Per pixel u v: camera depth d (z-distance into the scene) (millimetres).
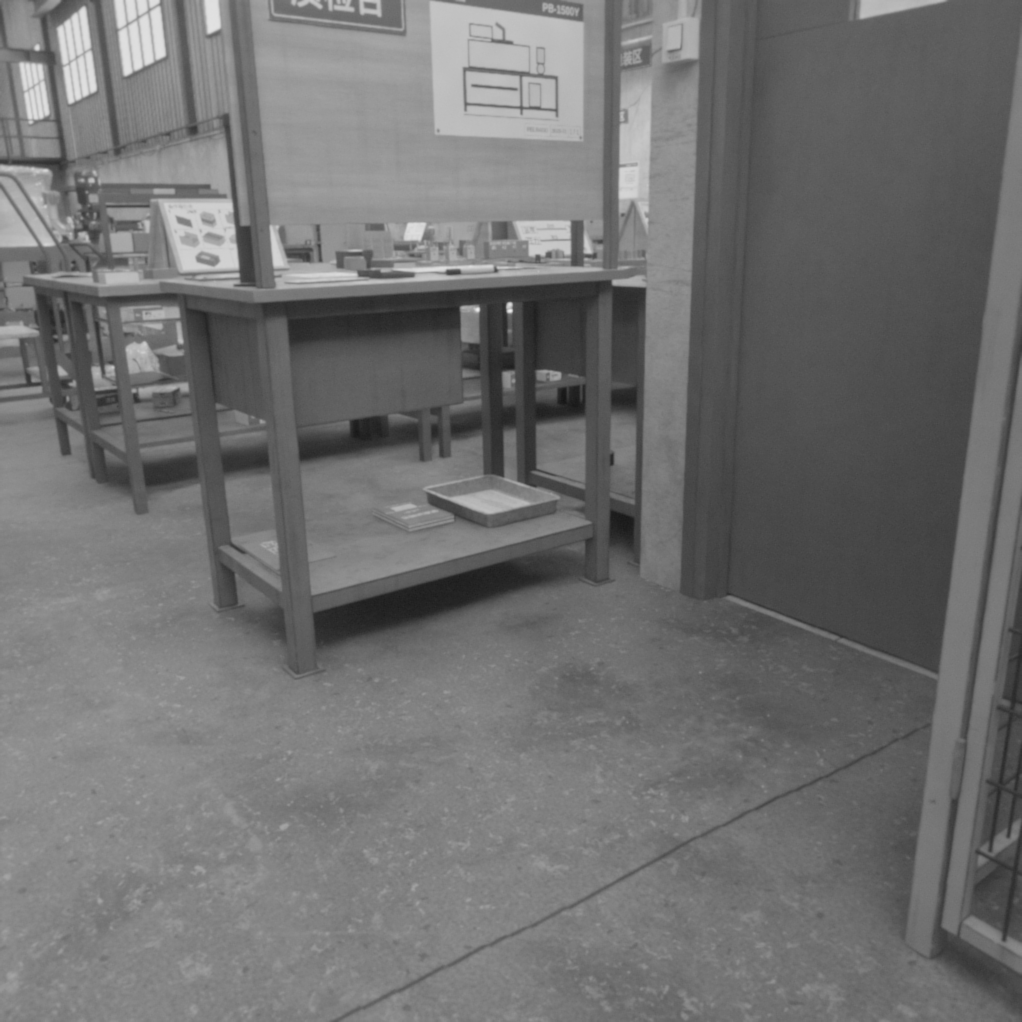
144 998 1222
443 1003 1204
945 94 1796
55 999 1223
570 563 2768
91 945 1315
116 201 5008
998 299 1021
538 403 5297
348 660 2172
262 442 4455
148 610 2486
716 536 2438
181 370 5670
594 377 2438
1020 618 1872
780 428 2259
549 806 1609
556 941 1304
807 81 2026
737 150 2167
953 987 1212
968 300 1835
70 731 1886
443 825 1564
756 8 2086
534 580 2641
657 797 1628
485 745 1803
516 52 2086
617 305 2678
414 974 1252
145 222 10980
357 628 2346
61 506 3465
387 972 1256
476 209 2116
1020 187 981
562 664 2130
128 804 1639
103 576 2742
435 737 1835
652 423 2496
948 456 1929
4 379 6620
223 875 1453
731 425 2355
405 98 1954
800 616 2318
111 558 2894
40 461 4169
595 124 2260
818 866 1445
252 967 1270
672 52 2164
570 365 2897
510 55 2078
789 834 1522
